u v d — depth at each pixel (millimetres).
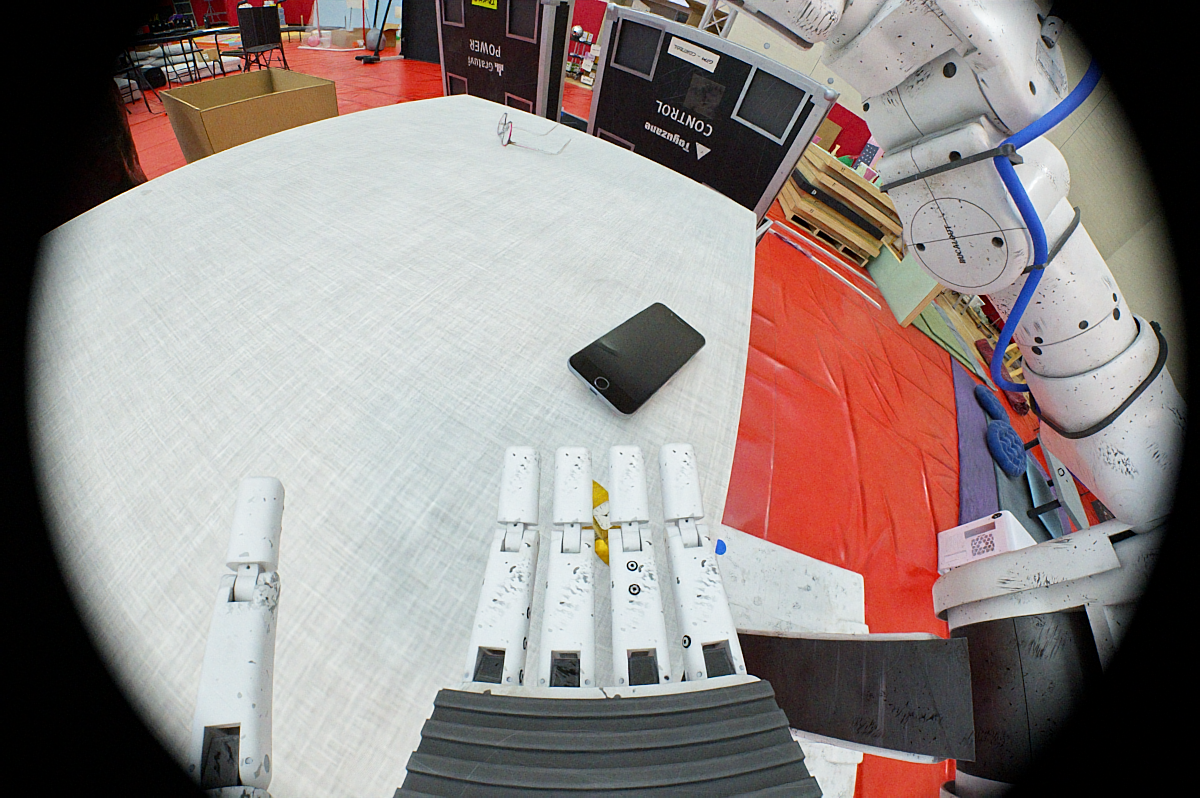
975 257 137
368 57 3546
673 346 292
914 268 2694
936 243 157
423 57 4323
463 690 55
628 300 344
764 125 757
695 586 87
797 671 262
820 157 3068
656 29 725
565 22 864
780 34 123
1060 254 104
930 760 125
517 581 88
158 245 196
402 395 209
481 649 73
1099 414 104
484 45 1010
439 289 276
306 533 140
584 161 576
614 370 255
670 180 652
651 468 234
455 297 276
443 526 170
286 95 526
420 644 130
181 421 138
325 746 85
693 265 436
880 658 208
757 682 54
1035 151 102
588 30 6173
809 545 1019
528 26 876
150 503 107
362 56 3550
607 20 764
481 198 390
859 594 558
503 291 298
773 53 5368
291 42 4515
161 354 152
